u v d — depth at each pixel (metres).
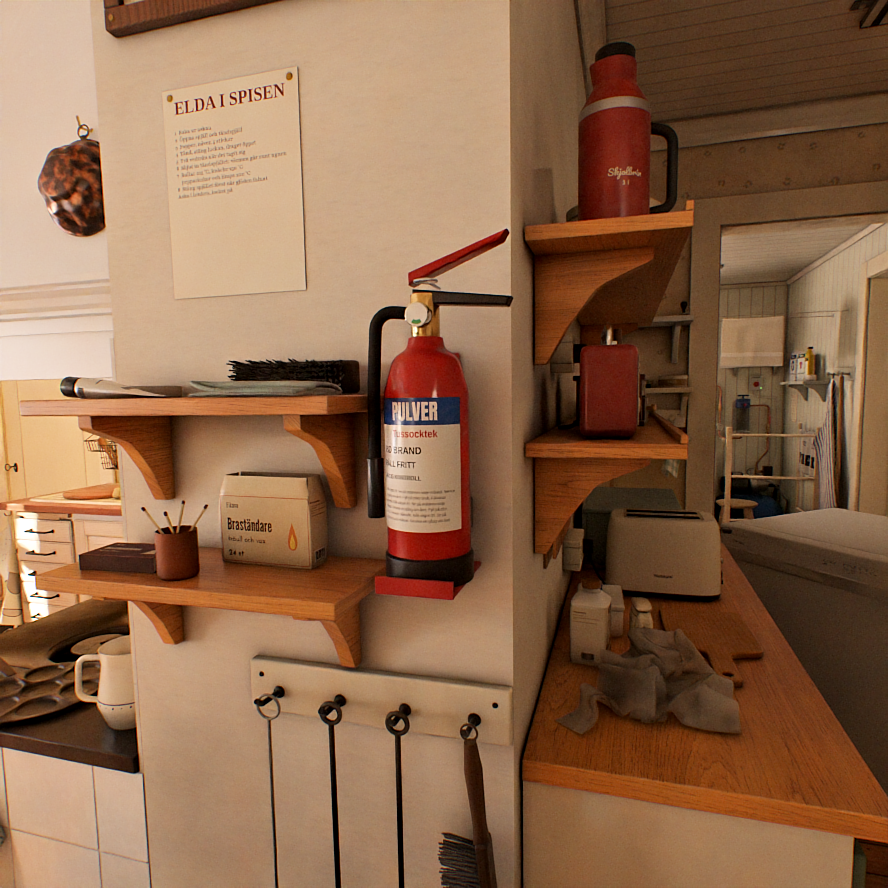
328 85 0.754
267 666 0.846
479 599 0.765
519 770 0.820
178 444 0.873
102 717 1.068
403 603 0.796
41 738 1.005
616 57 0.848
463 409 0.657
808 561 1.933
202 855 0.937
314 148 0.768
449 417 0.642
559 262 0.868
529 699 0.903
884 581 1.724
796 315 4.942
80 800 1.000
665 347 2.488
